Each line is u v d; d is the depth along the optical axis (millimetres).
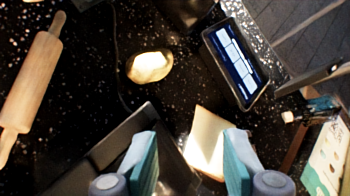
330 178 608
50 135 373
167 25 537
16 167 343
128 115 440
